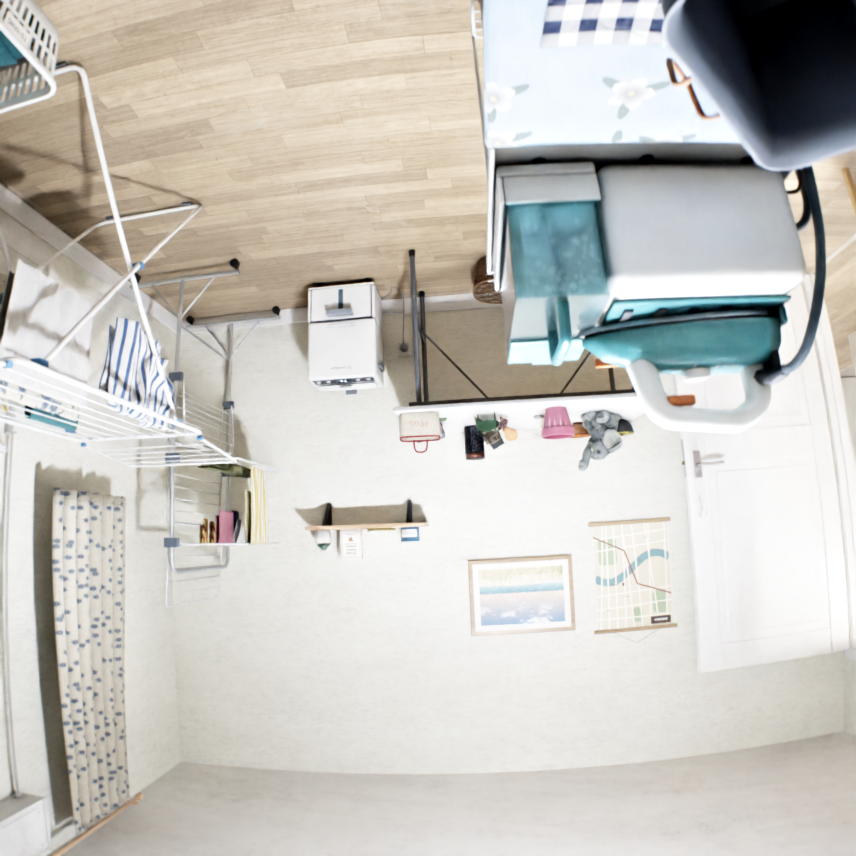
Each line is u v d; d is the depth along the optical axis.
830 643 2.522
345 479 3.054
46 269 2.009
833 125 0.351
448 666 2.828
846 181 1.930
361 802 2.408
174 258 2.563
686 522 2.849
